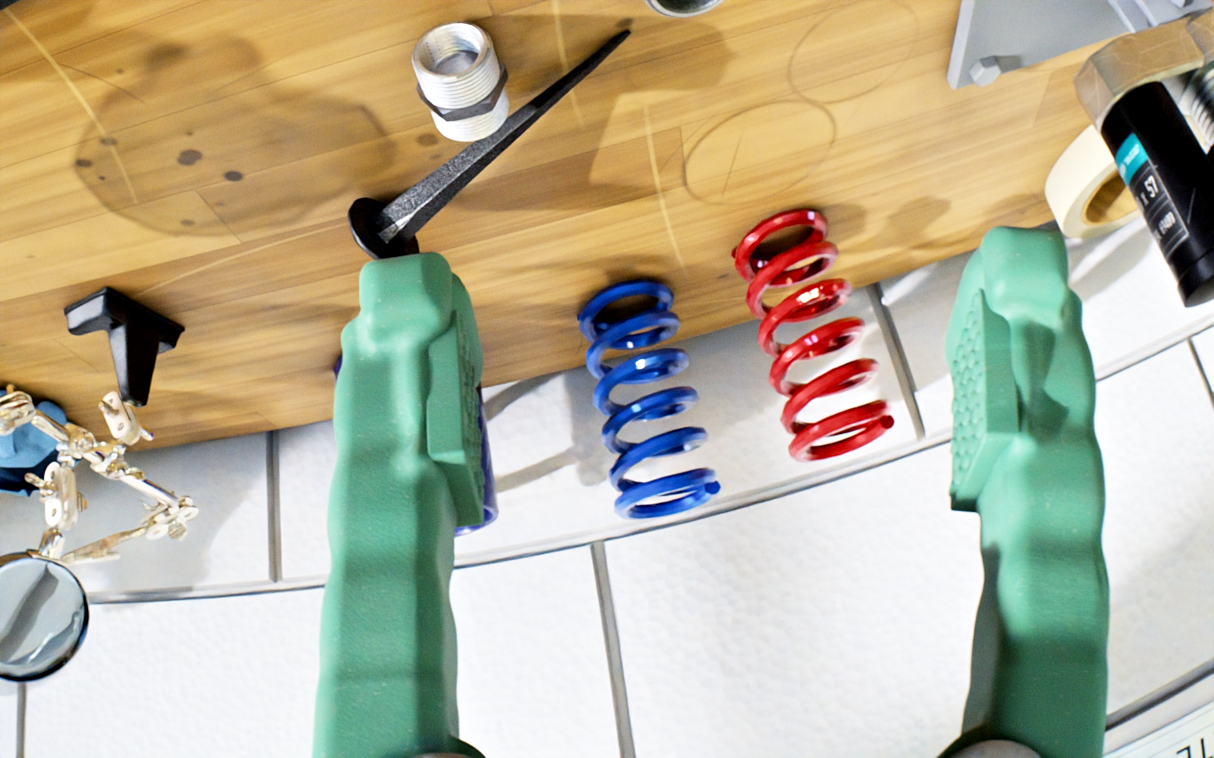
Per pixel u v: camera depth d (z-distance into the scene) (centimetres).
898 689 35.5
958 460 11.5
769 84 33.7
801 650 39.1
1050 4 29.6
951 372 13.2
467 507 13.5
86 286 41.9
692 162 37.2
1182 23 24.0
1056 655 7.4
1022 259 11.6
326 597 11.4
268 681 48.1
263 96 32.5
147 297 42.9
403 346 14.7
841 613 39.4
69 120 32.8
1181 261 20.9
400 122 34.0
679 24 30.9
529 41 31.1
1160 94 23.1
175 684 49.6
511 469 51.7
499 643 45.4
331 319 45.5
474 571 48.6
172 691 49.3
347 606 11.1
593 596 45.3
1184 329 38.9
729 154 37.0
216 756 45.9
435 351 14.4
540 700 42.6
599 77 32.8
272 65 31.3
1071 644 7.5
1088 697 6.8
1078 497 9.0
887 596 38.9
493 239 40.7
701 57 32.2
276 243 39.8
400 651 10.4
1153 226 22.5
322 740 9.5
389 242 35.9
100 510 59.2
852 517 42.3
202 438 57.6
